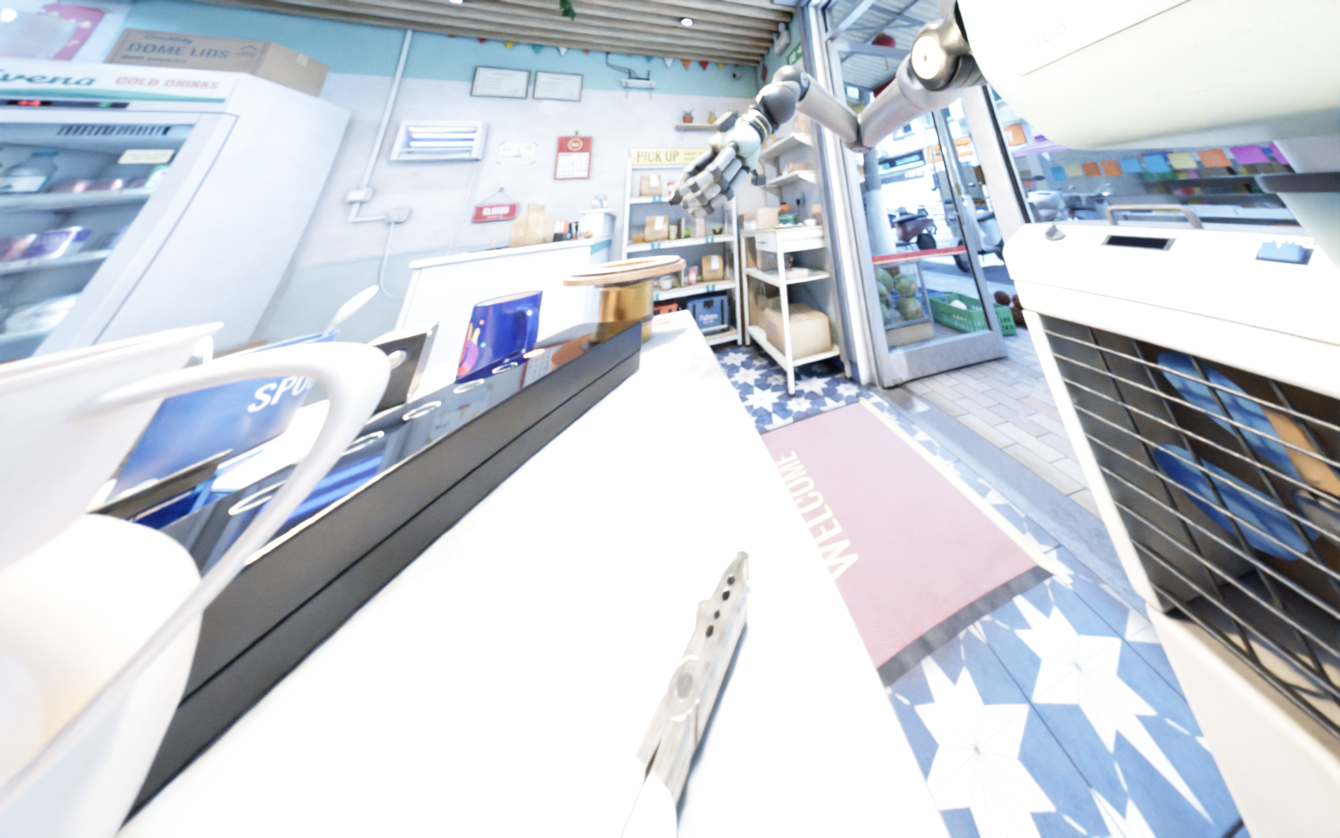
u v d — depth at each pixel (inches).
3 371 5.36
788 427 62.78
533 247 61.94
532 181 109.06
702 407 14.03
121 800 4.52
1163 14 10.22
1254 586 29.10
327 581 8.87
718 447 11.66
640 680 6.89
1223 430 30.15
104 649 4.34
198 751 7.99
